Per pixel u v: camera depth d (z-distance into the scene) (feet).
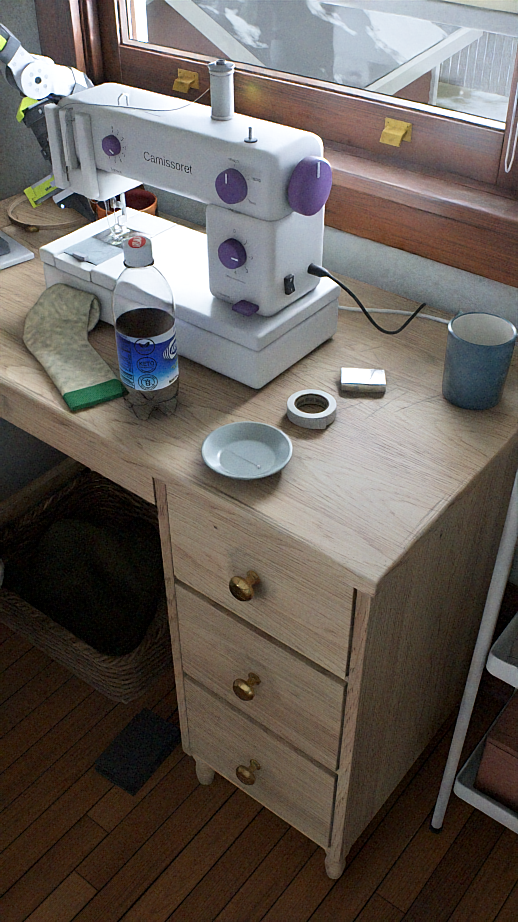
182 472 3.327
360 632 3.251
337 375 3.818
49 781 5.060
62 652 5.548
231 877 4.627
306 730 3.857
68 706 5.456
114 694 5.444
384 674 3.628
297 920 4.452
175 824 4.859
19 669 5.672
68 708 5.445
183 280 3.896
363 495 3.224
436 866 4.665
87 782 5.057
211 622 3.895
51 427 3.921
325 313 3.879
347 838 4.274
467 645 4.656
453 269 4.230
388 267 4.464
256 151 3.272
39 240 4.845
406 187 3.944
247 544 3.409
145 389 3.460
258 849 4.747
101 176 3.853
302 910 4.491
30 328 4.050
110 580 5.904
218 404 3.658
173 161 3.507
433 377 3.805
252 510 3.165
